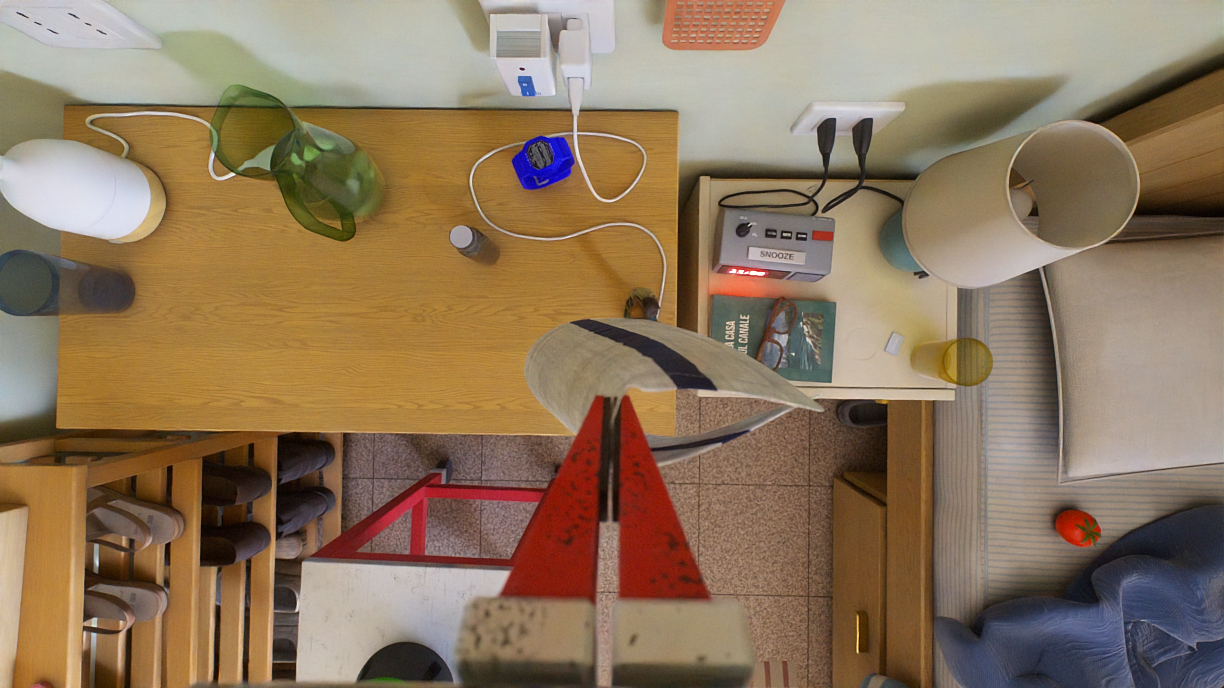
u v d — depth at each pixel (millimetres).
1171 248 748
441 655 768
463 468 1381
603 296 620
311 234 625
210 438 894
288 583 1215
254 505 1055
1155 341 727
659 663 78
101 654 865
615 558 1373
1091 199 585
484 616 84
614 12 441
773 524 1368
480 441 1381
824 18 446
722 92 580
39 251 899
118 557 866
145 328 627
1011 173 750
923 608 967
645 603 86
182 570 864
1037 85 557
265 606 1052
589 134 620
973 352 869
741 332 803
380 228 624
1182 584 757
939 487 957
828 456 1368
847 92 576
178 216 627
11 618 656
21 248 873
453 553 1378
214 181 627
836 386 847
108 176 555
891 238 778
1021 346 844
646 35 474
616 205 621
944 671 936
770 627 1365
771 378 185
